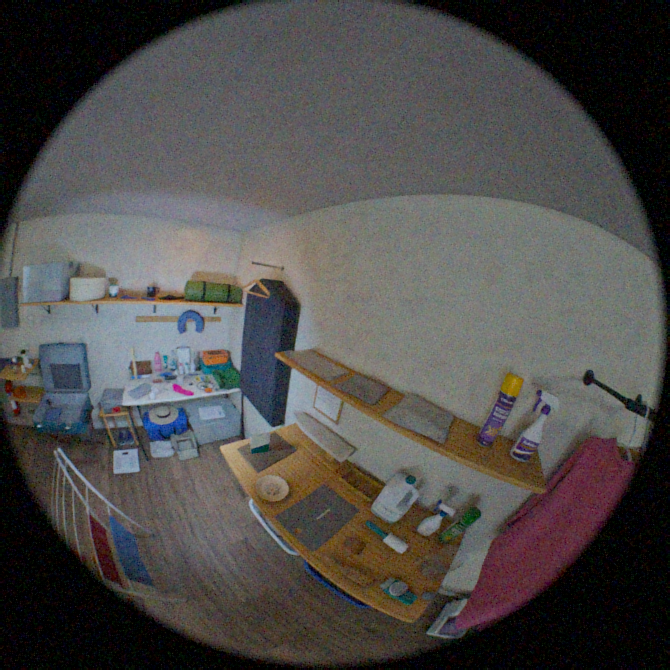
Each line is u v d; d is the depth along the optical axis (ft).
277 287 3.844
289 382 4.211
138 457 3.386
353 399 2.117
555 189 0.637
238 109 0.887
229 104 0.790
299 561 2.312
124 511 1.464
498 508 1.196
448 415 1.844
